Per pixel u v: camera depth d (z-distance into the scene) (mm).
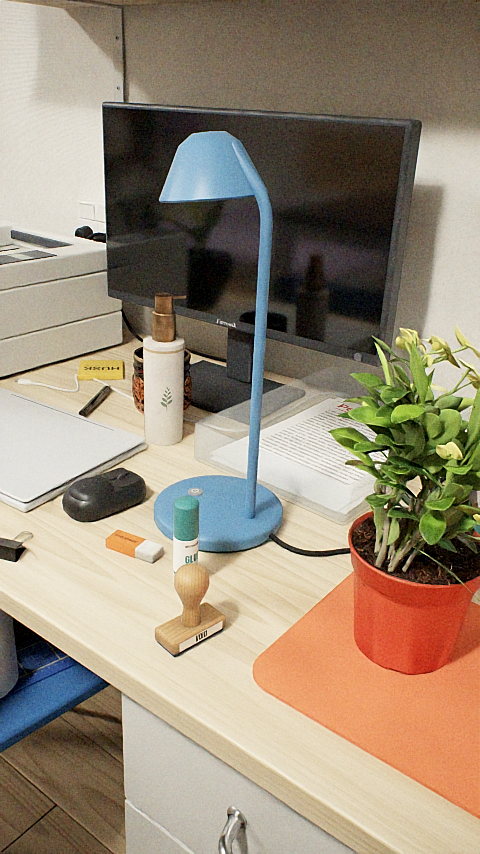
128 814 767
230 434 1068
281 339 1110
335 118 949
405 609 596
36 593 718
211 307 1171
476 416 518
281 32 1111
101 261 1307
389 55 1022
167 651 651
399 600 591
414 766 544
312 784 532
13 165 1589
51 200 1548
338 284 1020
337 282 1020
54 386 1210
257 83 1162
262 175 1039
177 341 983
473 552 627
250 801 625
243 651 655
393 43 1013
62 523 834
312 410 1140
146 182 1172
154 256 1211
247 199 1067
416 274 1096
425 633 606
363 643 647
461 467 512
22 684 993
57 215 1551
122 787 1377
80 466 924
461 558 616
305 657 645
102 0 1209
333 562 785
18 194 1608
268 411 1130
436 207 1047
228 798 644
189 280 1181
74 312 1294
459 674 634
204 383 1216
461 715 591
